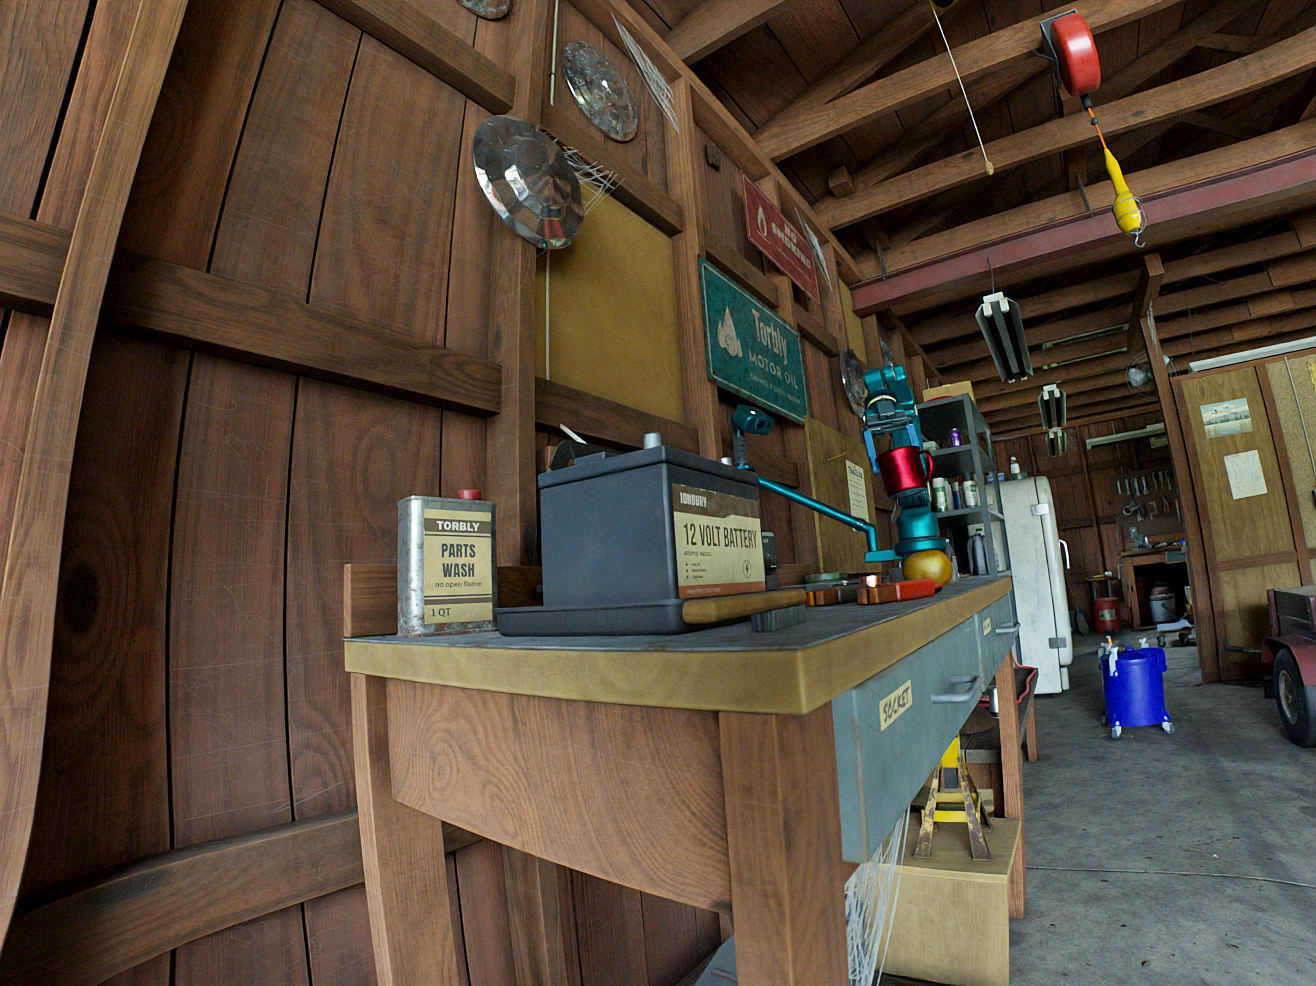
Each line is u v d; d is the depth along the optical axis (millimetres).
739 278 1875
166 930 453
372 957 645
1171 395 3339
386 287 863
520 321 976
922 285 2907
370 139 862
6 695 379
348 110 829
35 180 490
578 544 590
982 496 2904
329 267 785
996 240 2663
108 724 483
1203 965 921
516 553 901
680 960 1137
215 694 579
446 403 896
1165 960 953
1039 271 3202
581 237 1277
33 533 409
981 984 996
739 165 2127
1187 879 1203
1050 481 6926
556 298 1179
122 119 496
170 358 592
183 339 581
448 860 776
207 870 494
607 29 1490
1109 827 1594
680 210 1605
